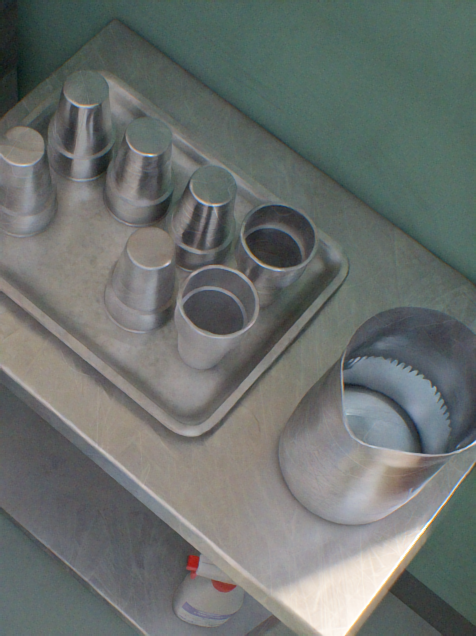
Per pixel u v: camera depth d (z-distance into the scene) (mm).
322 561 871
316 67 920
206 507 880
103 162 973
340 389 726
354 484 791
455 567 1461
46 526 1460
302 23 893
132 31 1064
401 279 979
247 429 910
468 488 1275
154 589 1439
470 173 885
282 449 881
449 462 914
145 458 892
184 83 1043
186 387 917
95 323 933
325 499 838
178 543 1466
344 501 823
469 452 919
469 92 822
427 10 792
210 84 1043
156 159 893
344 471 784
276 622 944
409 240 996
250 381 905
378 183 977
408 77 855
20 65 1275
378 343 801
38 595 1644
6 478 1481
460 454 917
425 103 863
